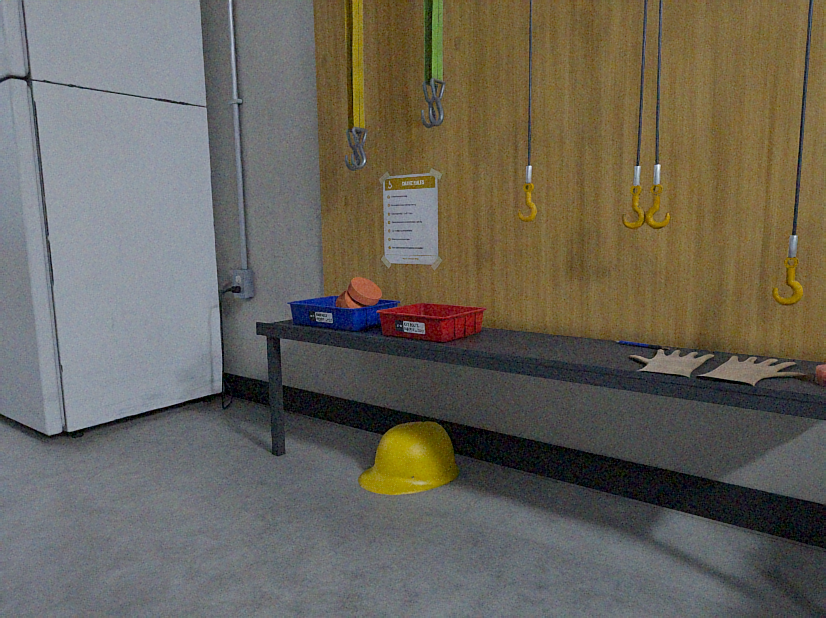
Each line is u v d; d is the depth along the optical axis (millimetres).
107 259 2178
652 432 1570
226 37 2398
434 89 1708
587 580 1257
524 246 1712
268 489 1718
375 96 1968
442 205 1862
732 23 1339
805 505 1376
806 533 1381
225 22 2390
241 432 2198
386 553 1374
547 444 1754
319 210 2203
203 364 2519
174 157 2349
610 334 1593
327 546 1408
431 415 2006
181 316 2424
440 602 1193
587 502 1605
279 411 1951
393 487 1691
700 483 1509
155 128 2281
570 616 1144
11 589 1260
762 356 1377
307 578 1282
